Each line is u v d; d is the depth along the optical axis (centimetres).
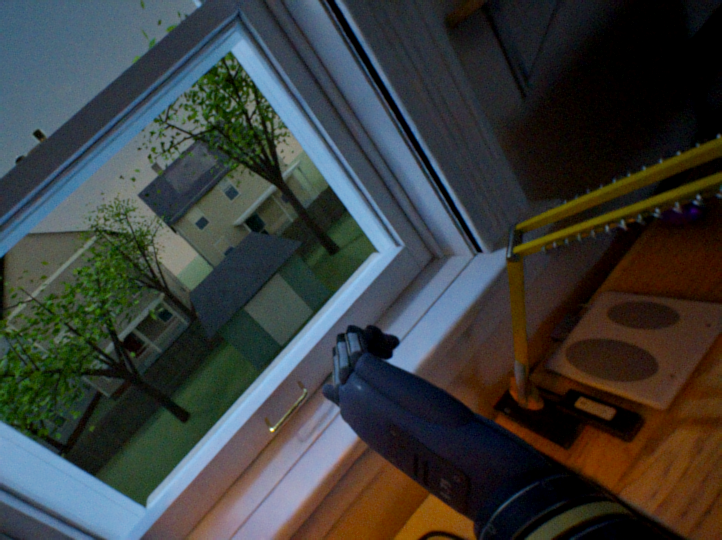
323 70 35.5
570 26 40.1
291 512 32.2
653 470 29.5
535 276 42.2
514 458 10.7
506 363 45.7
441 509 38.2
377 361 16.2
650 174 17.1
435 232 42.9
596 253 48.4
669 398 31.5
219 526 37.8
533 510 9.2
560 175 43.5
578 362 39.1
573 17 40.0
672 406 31.6
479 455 11.3
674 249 41.7
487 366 44.5
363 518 41.4
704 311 34.3
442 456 12.3
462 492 11.7
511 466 10.6
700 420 29.7
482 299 35.3
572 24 40.1
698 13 47.6
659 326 36.1
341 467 32.6
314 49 34.7
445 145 34.9
